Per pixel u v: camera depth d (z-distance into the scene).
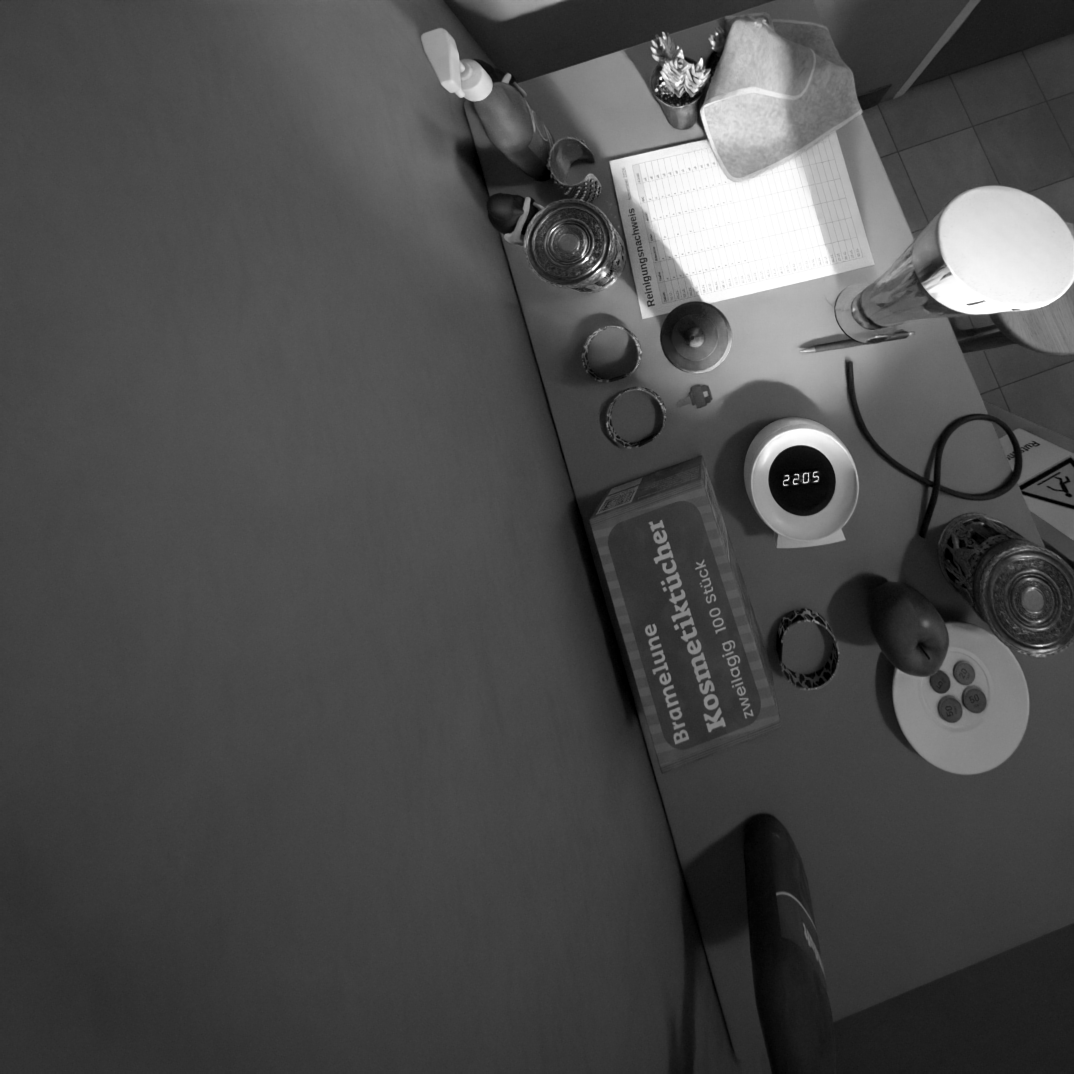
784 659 0.359
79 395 0.111
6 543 0.093
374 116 0.279
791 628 0.362
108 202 0.130
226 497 0.134
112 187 0.132
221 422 0.140
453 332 0.285
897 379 0.389
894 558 0.368
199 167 0.160
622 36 0.629
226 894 0.107
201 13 0.182
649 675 0.300
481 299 0.337
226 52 0.188
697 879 0.338
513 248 0.409
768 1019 0.246
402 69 0.337
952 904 0.334
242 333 0.155
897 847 0.340
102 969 0.088
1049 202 1.162
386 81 0.308
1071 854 0.338
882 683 0.355
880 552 0.369
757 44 0.316
